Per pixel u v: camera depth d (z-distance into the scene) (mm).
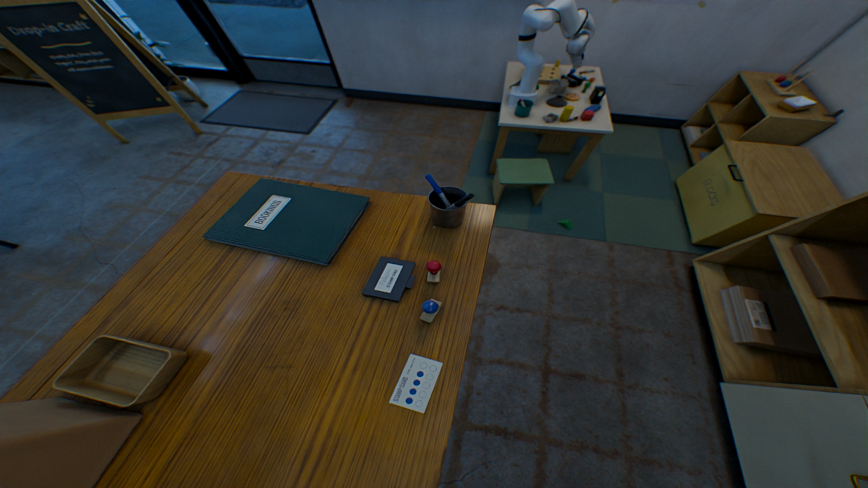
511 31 1792
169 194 1855
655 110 2120
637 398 1196
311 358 477
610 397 1198
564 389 1215
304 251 571
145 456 403
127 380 455
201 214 652
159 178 1939
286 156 2064
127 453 405
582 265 1554
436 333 500
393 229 627
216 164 2017
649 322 1377
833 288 943
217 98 2498
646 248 1615
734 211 1387
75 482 362
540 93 1661
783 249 1078
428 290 545
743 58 1712
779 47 1631
